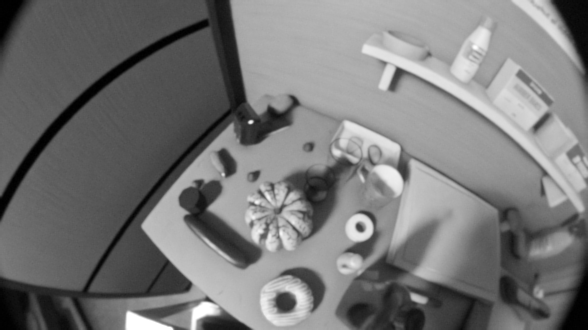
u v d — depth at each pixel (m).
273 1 0.351
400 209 0.394
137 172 0.406
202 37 0.393
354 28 0.324
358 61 0.385
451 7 0.171
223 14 0.439
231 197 0.420
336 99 0.514
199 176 0.450
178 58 0.369
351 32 0.335
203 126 0.581
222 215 0.395
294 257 0.348
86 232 0.285
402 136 0.474
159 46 0.304
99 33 0.169
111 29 0.186
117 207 0.371
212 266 0.332
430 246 0.318
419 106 0.376
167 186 0.537
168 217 0.386
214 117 0.610
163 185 0.518
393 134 0.489
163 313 0.511
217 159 0.443
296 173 0.457
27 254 0.117
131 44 0.243
